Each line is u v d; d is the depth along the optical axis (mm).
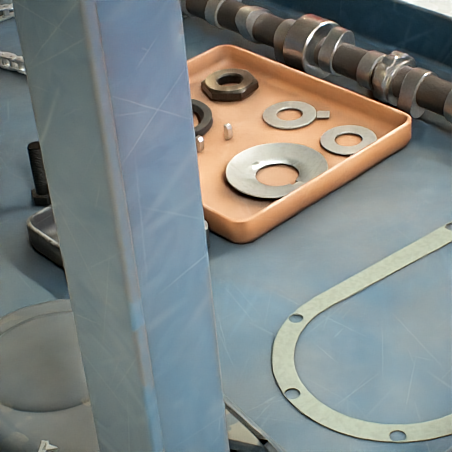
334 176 674
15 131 770
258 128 744
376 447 513
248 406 540
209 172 705
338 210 667
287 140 730
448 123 739
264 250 640
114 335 311
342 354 565
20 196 703
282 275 620
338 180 678
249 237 641
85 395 503
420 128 736
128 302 296
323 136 726
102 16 261
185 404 333
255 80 781
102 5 259
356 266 622
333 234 648
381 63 741
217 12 843
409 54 818
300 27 782
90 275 306
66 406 500
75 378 510
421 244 632
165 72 280
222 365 565
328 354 566
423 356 560
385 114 729
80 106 271
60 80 272
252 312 596
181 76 284
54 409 499
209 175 702
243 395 546
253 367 562
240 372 560
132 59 271
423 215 657
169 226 301
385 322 582
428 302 593
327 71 781
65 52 265
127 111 276
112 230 286
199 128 736
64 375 512
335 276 616
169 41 277
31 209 691
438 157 706
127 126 278
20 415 498
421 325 579
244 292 611
